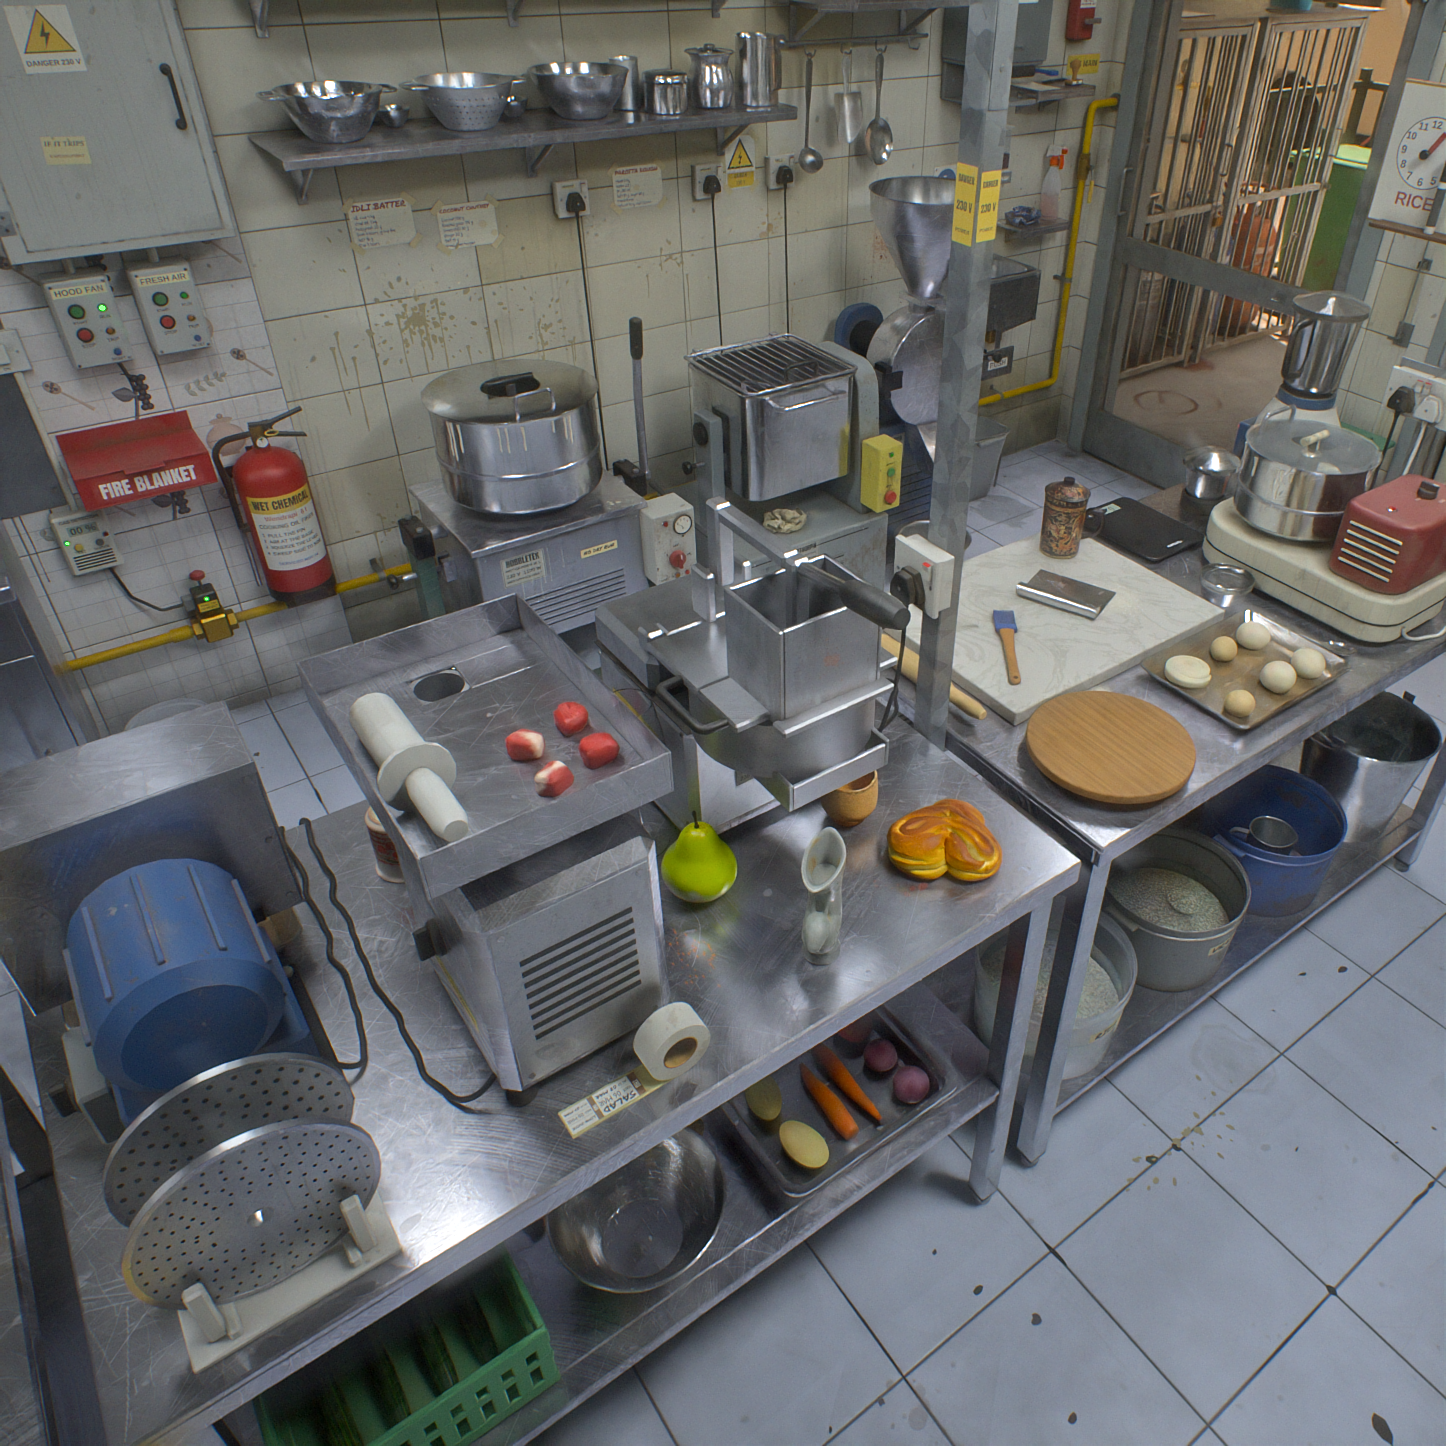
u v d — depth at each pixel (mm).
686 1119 1205
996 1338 1809
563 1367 1426
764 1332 1806
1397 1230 1977
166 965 989
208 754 1158
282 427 2800
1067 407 4614
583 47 2807
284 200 2566
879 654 1305
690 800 1449
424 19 2566
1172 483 4312
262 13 2328
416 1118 1168
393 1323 1451
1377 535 1860
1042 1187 2021
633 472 2959
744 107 2923
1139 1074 2219
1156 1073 2222
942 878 1471
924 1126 1716
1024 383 4436
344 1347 1426
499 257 2929
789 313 3581
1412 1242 1960
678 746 1412
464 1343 1435
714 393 3042
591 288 3128
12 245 2202
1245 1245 1946
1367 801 2451
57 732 2166
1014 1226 1961
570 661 1211
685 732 1376
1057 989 1764
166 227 2344
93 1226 1066
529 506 2654
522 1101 1178
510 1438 1360
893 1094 1756
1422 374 2222
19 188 2167
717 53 2869
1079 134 3979
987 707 1777
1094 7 3681
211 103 2395
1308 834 2469
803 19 3132
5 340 2355
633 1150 1171
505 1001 1079
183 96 2256
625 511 2796
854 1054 1814
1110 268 4204
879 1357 1781
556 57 2779
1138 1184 2031
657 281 3242
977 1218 1970
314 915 1387
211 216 2383
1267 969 2444
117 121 2210
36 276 2353
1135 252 4090
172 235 2357
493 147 2534
